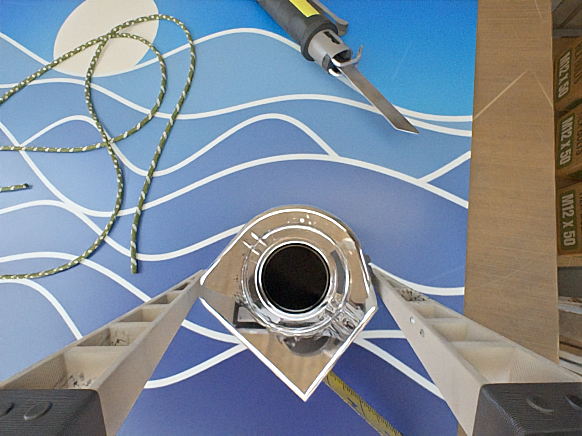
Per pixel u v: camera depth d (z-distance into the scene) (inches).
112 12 10.91
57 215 9.03
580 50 14.28
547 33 7.70
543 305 6.21
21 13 11.92
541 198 6.74
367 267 5.23
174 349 7.32
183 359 7.22
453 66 7.85
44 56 10.99
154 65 9.85
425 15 8.40
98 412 2.56
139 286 7.92
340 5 9.05
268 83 8.81
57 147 9.73
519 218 6.72
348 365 6.51
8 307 8.52
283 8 8.16
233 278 5.25
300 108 8.39
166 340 4.00
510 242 6.63
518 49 7.74
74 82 10.35
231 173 8.28
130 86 9.81
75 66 10.55
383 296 5.15
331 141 7.95
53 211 9.09
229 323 5.12
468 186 7.00
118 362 2.93
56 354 3.08
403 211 7.14
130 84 9.84
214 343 7.18
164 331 3.94
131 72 9.97
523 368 3.05
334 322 5.01
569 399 2.35
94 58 10.25
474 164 7.20
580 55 14.21
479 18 8.18
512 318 6.25
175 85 9.46
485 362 3.17
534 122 7.19
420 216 7.03
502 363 3.17
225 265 5.30
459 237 6.76
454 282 6.54
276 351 4.99
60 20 11.35
